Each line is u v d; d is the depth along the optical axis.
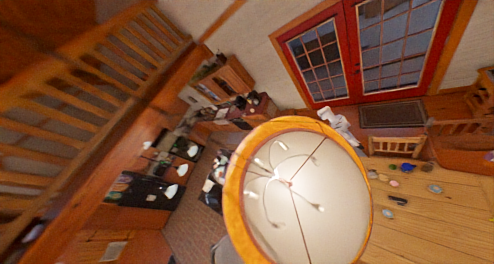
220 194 2.505
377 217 1.316
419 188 1.257
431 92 2.090
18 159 4.145
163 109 2.100
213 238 3.113
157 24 2.156
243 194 1.137
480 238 0.972
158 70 2.118
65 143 1.417
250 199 1.076
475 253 0.955
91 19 2.949
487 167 1.090
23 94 1.259
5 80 3.287
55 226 1.305
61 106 4.779
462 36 1.481
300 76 2.616
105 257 4.825
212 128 5.439
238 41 2.377
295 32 1.967
